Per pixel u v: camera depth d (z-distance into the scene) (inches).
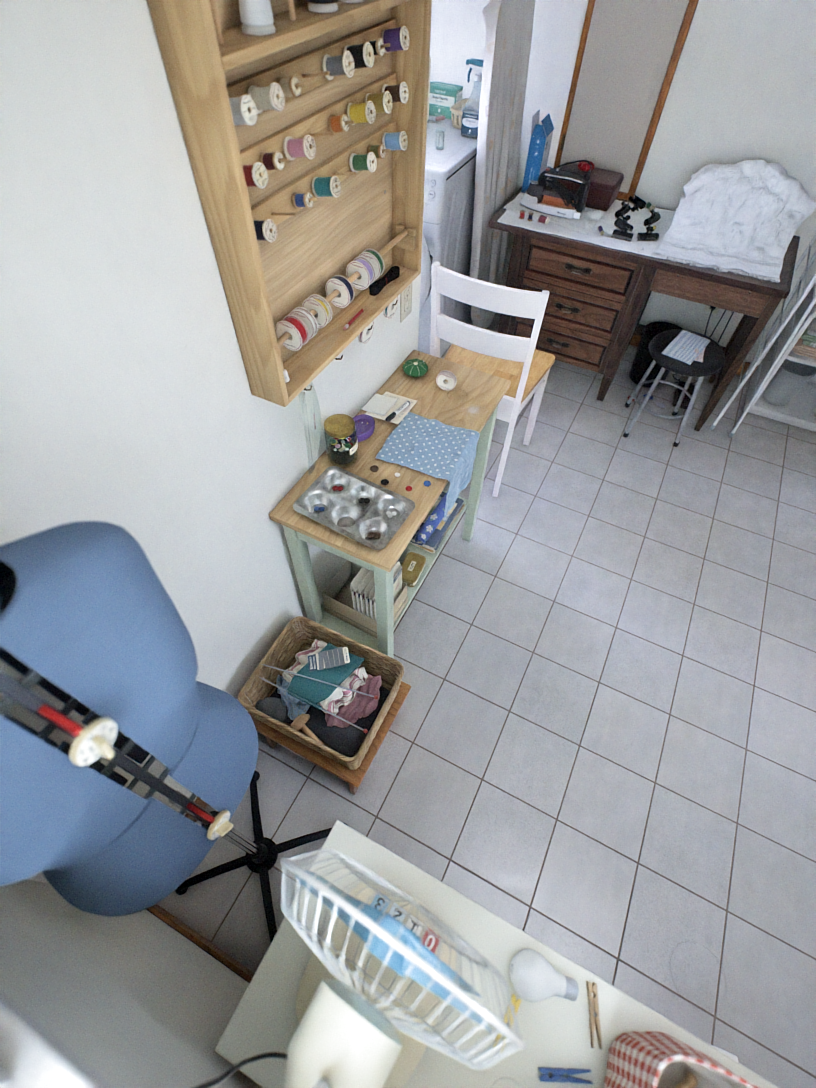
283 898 25.30
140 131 27.63
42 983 27.15
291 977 32.06
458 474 58.37
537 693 75.54
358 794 67.15
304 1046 21.27
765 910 61.32
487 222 104.84
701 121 94.30
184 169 30.63
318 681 57.90
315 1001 22.48
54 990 27.21
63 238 26.21
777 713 74.86
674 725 73.42
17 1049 18.49
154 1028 30.08
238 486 46.87
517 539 91.69
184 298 33.98
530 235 96.00
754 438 108.49
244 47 27.55
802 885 62.87
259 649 63.27
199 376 37.68
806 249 98.58
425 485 55.67
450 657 78.42
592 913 60.60
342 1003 21.73
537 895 61.43
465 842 64.35
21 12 21.75
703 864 63.77
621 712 74.27
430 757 70.00
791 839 65.65
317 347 46.73
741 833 65.84
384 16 40.58
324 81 36.83
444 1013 31.30
